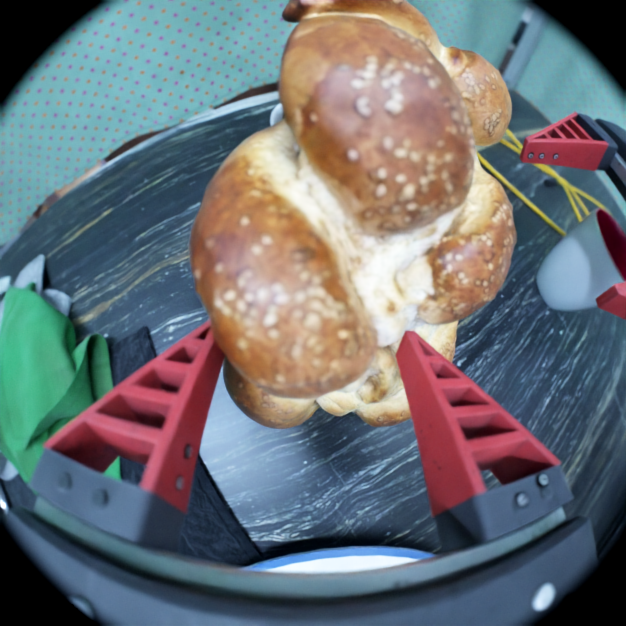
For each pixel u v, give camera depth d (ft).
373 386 0.376
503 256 0.243
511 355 0.635
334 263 0.215
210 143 0.850
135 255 0.696
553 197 0.862
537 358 0.633
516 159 0.919
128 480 0.492
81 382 0.475
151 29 0.433
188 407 0.194
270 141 0.233
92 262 0.689
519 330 0.658
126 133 0.848
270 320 0.188
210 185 0.226
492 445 0.176
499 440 0.179
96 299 0.650
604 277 0.410
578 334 0.661
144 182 0.791
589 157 0.250
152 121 0.843
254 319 0.189
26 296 0.502
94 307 0.642
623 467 0.482
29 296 0.507
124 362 0.587
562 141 0.247
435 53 0.189
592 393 0.595
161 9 0.376
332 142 0.171
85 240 0.716
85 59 0.400
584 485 0.490
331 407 0.387
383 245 0.258
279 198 0.212
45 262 0.689
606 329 0.671
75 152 0.712
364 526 0.502
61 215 0.759
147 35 0.448
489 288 0.251
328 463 0.551
